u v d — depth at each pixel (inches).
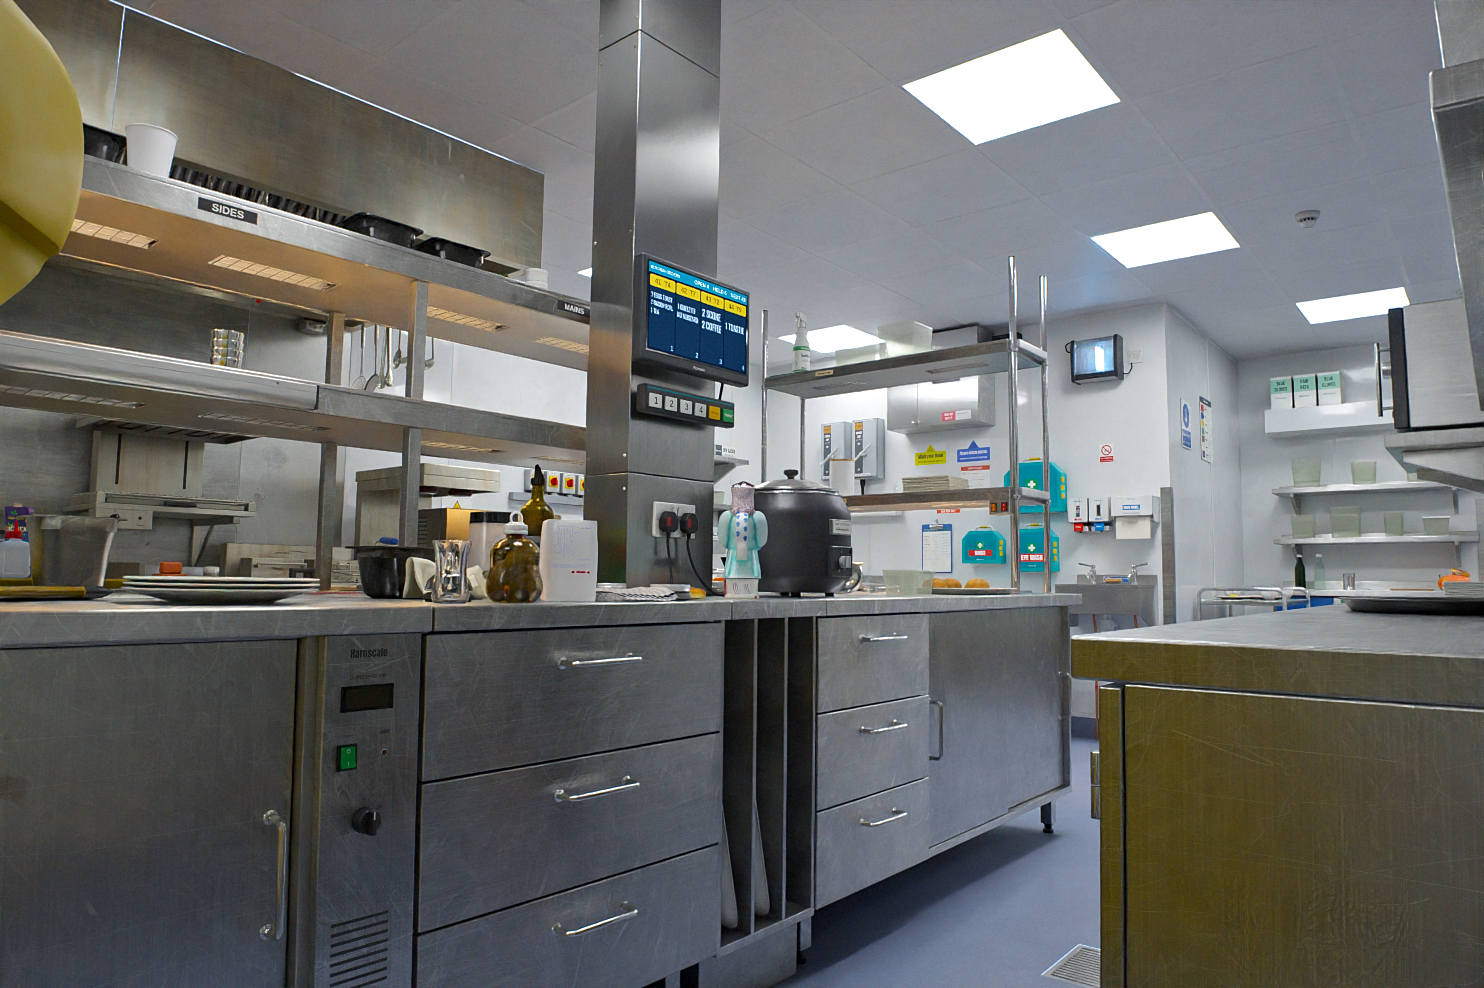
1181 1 103.07
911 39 112.25
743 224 173.18
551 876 63.52
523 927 61.54
